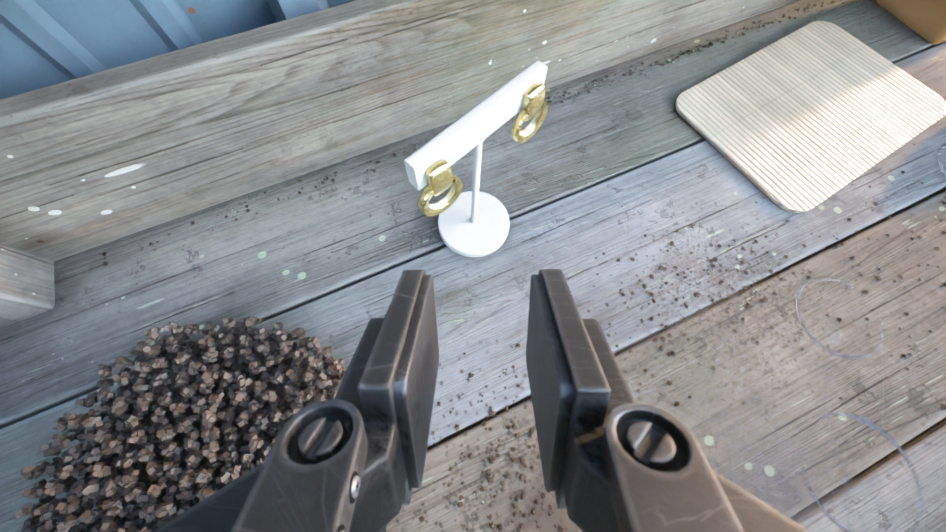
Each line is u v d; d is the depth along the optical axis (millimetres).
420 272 87
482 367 307
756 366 309
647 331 319
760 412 295
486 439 287
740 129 399
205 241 351
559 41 368
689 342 316
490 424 291
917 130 400
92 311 324
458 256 346
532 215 363
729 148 389
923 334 320
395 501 59
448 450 284
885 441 288
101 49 300
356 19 267
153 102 256
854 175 377
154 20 295
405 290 80
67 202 294
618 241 352
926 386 303
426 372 79
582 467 53
